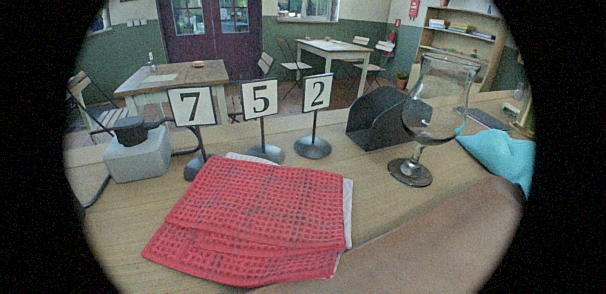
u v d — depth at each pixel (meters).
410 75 3.417
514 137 0.441
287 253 0.191
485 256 0.190
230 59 3.586
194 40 3.212
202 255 0.191
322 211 0.236
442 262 0.191
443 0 2.657
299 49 3.532
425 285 0.172
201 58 3.398
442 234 0.220
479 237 0.213
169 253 0.192
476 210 0.248
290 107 2.847
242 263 0.187
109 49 2.576
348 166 0.330
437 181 0.304
